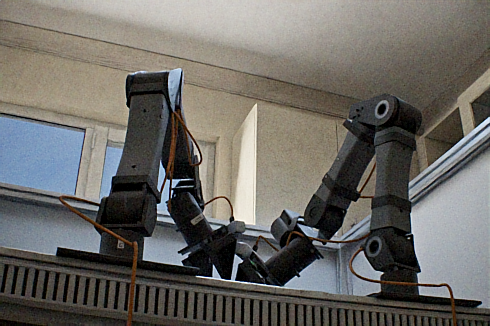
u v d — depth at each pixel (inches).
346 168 49.02
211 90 125.77
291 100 131.10
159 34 116.64
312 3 109.08
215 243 50.53
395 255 42.15
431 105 134.99
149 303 30.55
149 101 42.75
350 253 84.32
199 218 51.94
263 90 129.41
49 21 113.15
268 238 81.23
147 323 31.60
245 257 50.52
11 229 71.50
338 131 114.96
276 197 103.67
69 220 74.61
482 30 113.77
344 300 36.24
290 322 32.65
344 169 48.98
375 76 127.02
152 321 30.96
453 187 65.16
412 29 114.30
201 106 123.11
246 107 126.82
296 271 50.22
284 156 108.10
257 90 129.02
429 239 67.53
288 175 106.55
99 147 113.33
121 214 37.00
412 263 43.11
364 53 120.75
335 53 120.95
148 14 111.85
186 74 124.63
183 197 52.04
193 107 122.34
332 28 114.69
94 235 74.85
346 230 105.43
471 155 62.29
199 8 110.51
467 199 62.45
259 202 102.10
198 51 120.95
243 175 110.44
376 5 109.09
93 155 112.16
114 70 119.95
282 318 32.60
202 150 120.74
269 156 107.01
